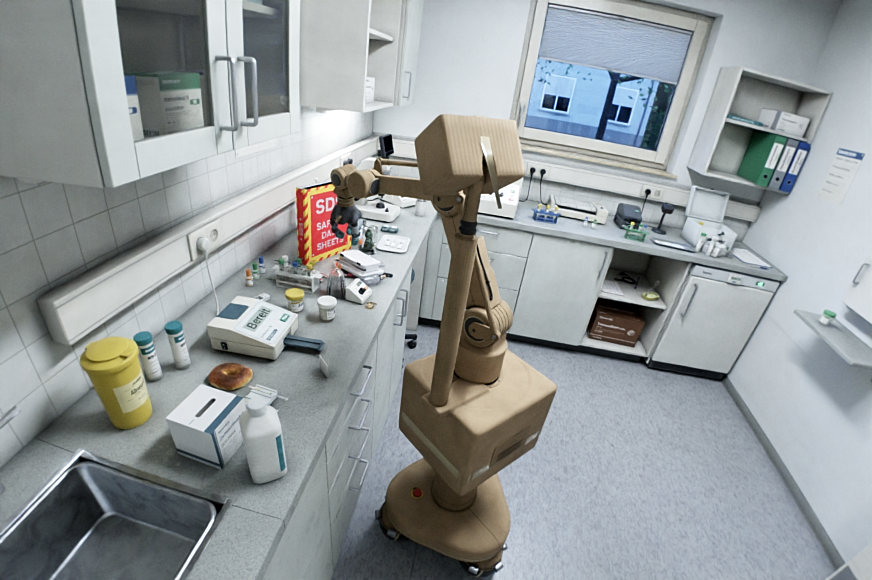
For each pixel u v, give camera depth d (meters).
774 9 2.112
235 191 1.398
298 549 0.912
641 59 2.491
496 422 1.076
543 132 2.806
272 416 0.740
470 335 1.138
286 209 1.818
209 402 0.811
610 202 2.869
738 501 1.906
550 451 2.098
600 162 2.717
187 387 0.974
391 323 1.678
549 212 2.509
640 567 1.581
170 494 0.733
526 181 2.892
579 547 1.645
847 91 1.957
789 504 1.901
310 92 1.678
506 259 2.583
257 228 1.599
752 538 1.721
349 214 1.370
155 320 1.116
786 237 2.378
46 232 0.736
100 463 0.756
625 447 2.173
